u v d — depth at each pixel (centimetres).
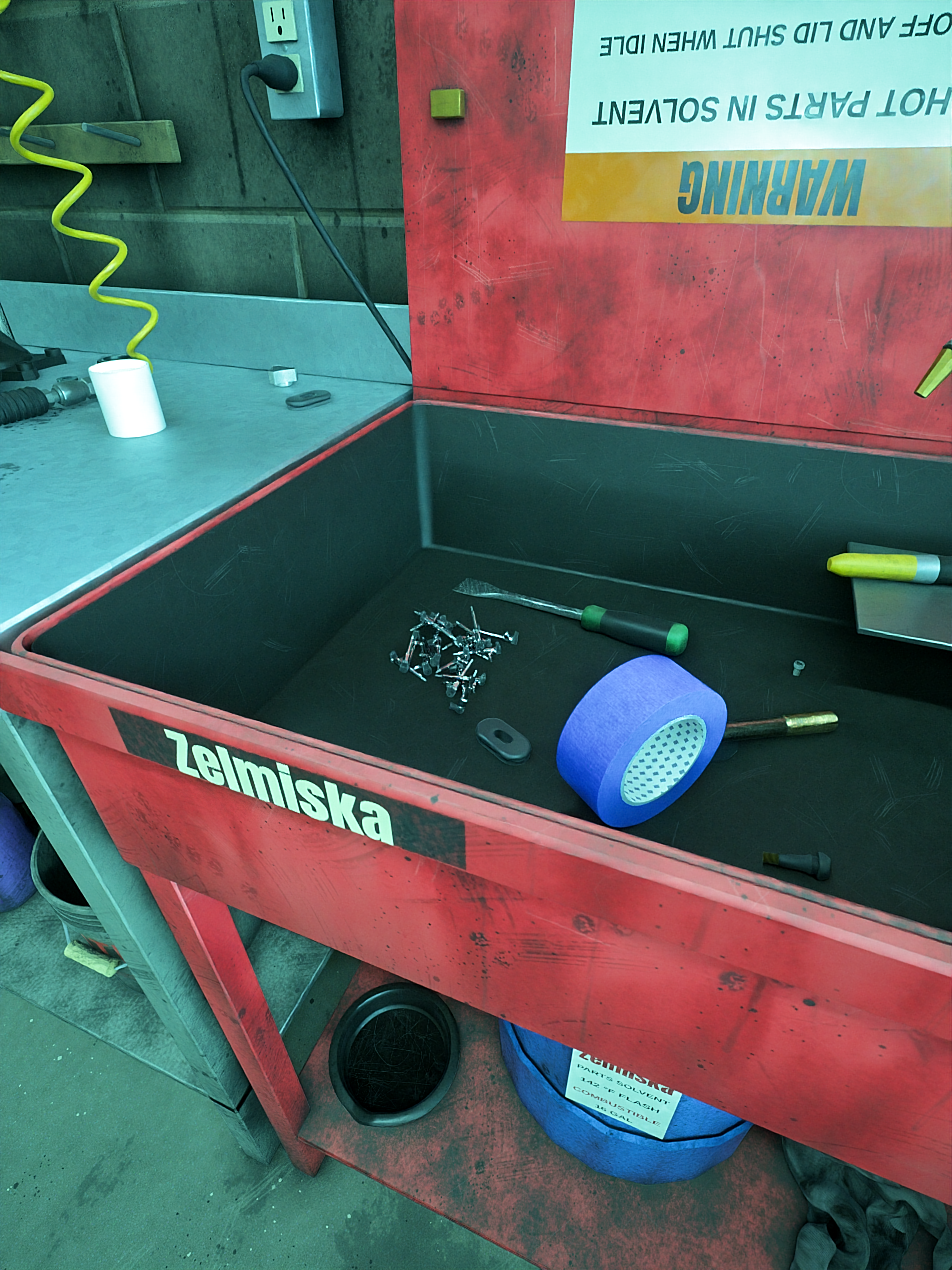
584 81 56.5
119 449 64.1
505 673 66.0
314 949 94.5
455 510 83.7
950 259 53.7
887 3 47.7
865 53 49.4
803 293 58.5
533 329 68.8
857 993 24.2
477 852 28.4
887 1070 28.1
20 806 112.4
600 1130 68.5
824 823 50.7
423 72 60.6
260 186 79.2
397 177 72.9
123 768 39.9
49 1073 100.1
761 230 57.3
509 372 72.0
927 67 48.6
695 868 25.1
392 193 74.0
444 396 76.6
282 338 85.2
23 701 37.0
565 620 73.7
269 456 62.2
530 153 60.8
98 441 66.1
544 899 30.7
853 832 50.0
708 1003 30.3
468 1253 83.1
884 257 55.2
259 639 59.1
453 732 59.2
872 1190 75.0
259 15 64.2
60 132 80.9
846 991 24.3
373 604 76.7
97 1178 89.6
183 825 41.1
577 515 77.7
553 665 67.0
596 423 70.9
